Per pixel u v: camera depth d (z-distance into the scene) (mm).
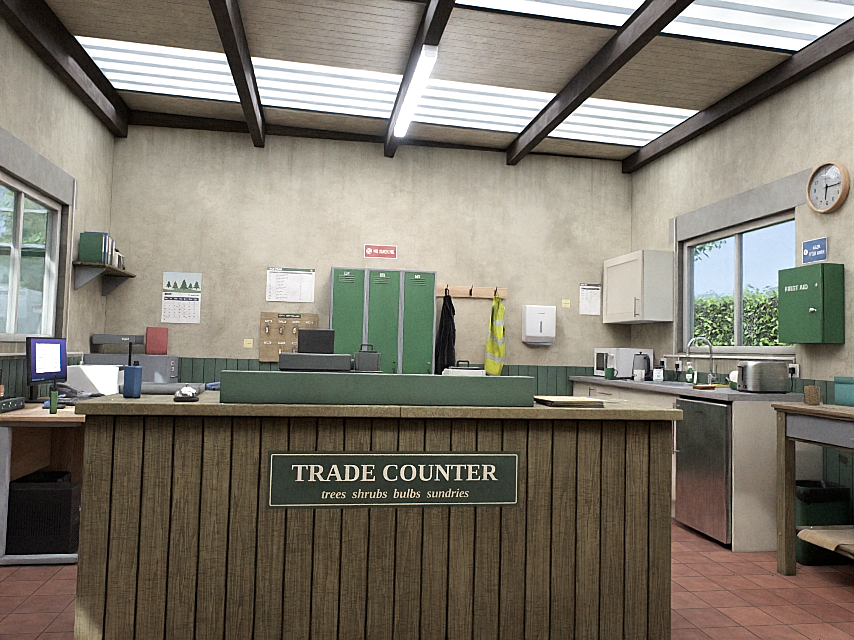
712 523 3972
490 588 2382
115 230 5740
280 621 2264
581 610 2431
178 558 2222
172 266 5799
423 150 6200
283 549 2277
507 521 2403
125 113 5714
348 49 4434
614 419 2447
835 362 3879
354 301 5580
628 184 6505
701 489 4096
